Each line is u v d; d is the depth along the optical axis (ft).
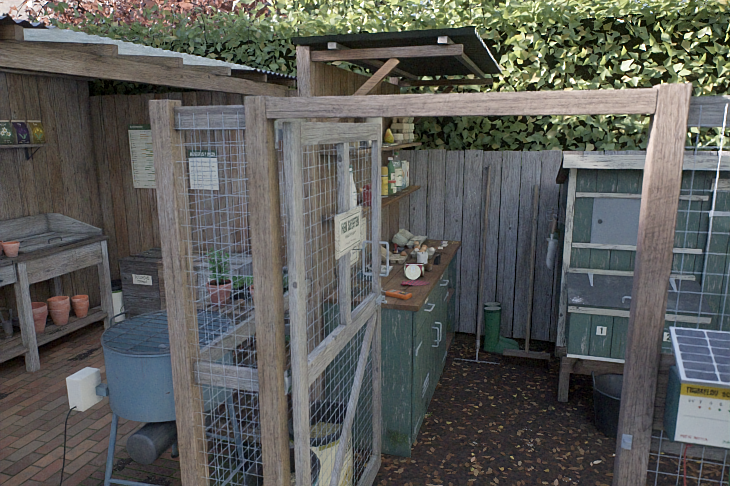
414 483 9.150
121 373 7.591
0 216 14.647
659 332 4.487
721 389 4.170
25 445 10.354
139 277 16.015
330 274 10.117
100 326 16.566
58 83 16.168
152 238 17.653
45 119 15.812
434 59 10.798
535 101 4.405
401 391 9.649
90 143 17.458
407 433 9.784
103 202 17.928
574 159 10.278
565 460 9.766
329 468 8.162
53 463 9.773
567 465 9.644
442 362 12.623
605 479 9.218
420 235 15.240
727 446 4.242
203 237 17.070
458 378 13.011
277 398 5.732
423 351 10.160
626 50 13.405
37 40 9.339
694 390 4.229
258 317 5.595
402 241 14.078
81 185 17.207
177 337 5.953
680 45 13.376
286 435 5.984
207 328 9.216
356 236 7.278
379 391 9.079
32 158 15.487
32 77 15.329
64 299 15.022
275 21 15.940
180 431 6.214
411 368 9.502
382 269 11.302
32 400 12.051
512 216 14.395
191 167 16.644
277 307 5.583
